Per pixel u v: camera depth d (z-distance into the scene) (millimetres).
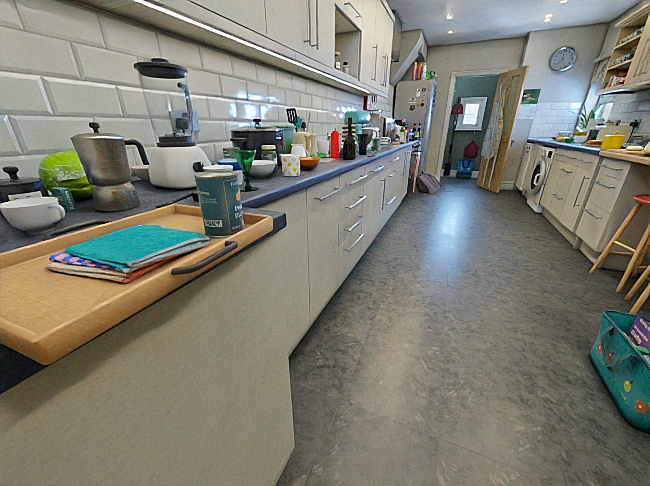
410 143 3706
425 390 1251
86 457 352
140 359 400
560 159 3261
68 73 864
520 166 4940
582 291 1996
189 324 473
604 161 2363
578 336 1568
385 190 2749
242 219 525
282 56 1503
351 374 1334
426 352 1462
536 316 1735
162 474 470
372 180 2207
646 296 1621
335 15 1941
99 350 346
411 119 5090
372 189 2253
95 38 912
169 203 730
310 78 2233
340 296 1949
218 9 964
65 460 330
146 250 393
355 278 2180
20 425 287
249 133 1274
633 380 1105
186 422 503
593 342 1524
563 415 1140
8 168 639
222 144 1486
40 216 532
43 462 310
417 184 5019
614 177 2183
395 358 1425
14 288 347
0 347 264
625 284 2082
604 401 1197
